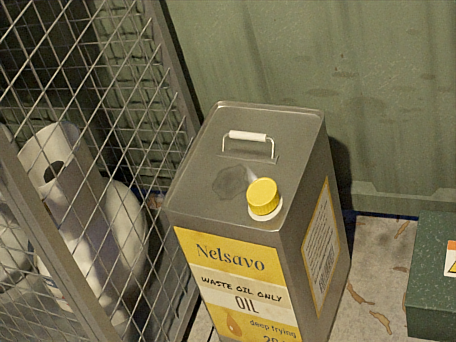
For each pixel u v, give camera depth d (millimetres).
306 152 1007
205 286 1116
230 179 1024
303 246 1004
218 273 1064
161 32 1124
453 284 1049
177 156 1436
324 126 1047
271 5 1071
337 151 1231
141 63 1290
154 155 1468
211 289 1116
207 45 1188
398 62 1037
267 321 1094
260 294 1043
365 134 1198
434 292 1052
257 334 1143
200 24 1161
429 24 991
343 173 1269
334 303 1184
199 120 1330
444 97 1068
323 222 1081
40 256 914
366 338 1146
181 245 1067
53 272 930
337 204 1144
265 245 949
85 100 1442
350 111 1178
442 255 1093
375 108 1120
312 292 1063
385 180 1222
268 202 929
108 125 1473
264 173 1007
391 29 1003
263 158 1025
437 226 1137
